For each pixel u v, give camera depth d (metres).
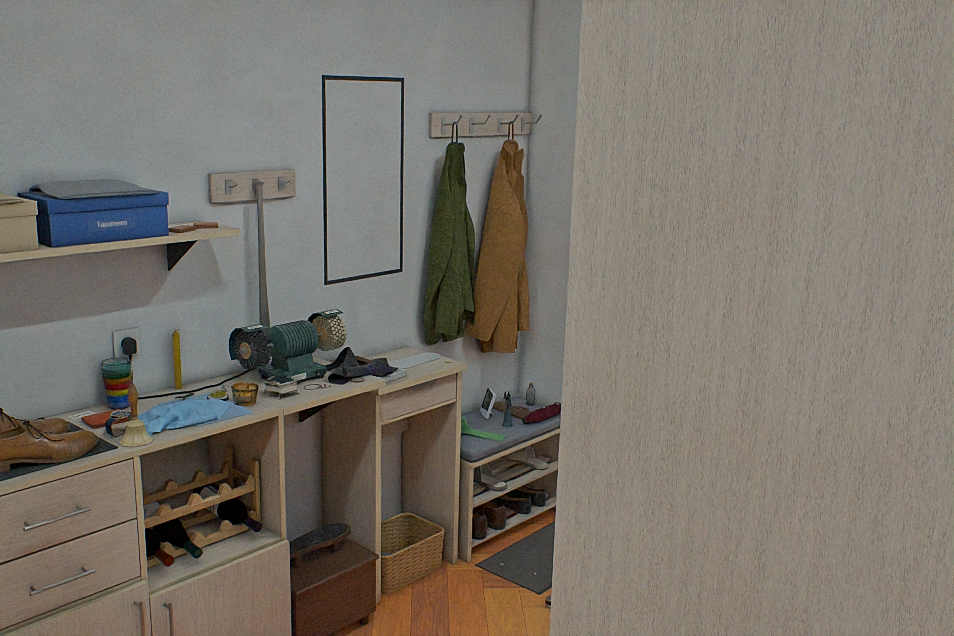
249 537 2.851
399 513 3.832
